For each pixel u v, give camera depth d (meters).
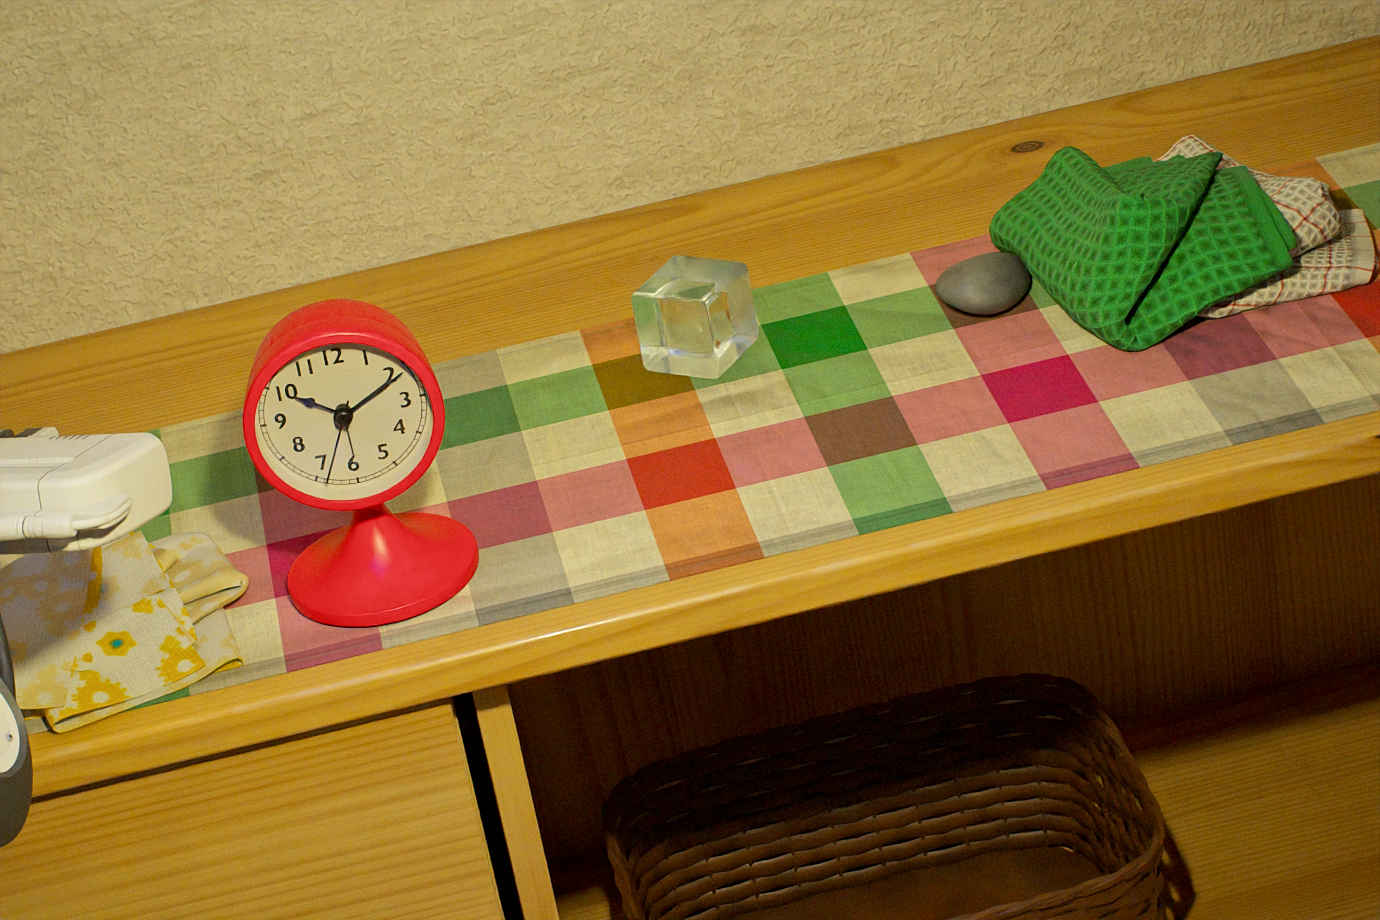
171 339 2.111
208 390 2.043
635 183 2.162
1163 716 2.382
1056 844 2.266
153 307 2.143
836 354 1.949
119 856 1.773
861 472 1.831
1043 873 2.241
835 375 1.928
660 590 1.764
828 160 2.178
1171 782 2.315
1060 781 2.337
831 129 2.168
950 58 2.161
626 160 2.154
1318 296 1.914
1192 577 2.342
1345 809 2.258
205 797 1.767
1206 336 1.896
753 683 2.319
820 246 2.072
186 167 2.105
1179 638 2.363
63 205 2.102
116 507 1.561
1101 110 2.171
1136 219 1.867
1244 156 2.081
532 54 2.111
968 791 2.251
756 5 2.122
